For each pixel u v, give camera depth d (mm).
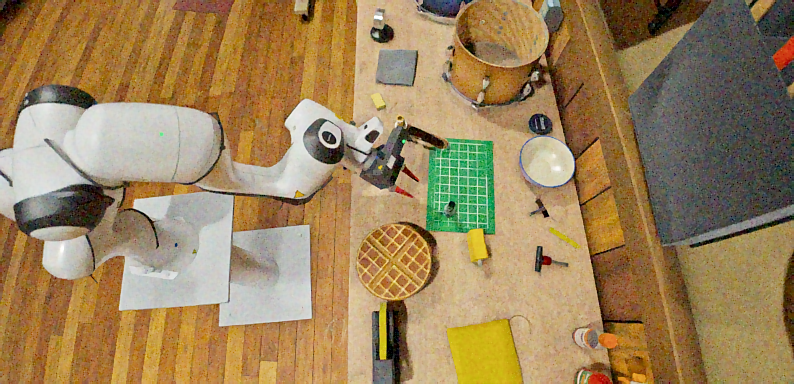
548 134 983
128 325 1541
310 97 2001
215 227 993
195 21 2238
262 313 1559
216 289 929
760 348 417
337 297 1599
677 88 455
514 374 746
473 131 986
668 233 478
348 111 1965
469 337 786
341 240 1697
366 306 816
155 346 1510
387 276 769
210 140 467
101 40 2199
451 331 792
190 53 2135
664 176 488
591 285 831
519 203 908
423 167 946
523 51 1028
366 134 719
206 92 2021
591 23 774
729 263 474
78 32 2236
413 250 791
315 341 1529
